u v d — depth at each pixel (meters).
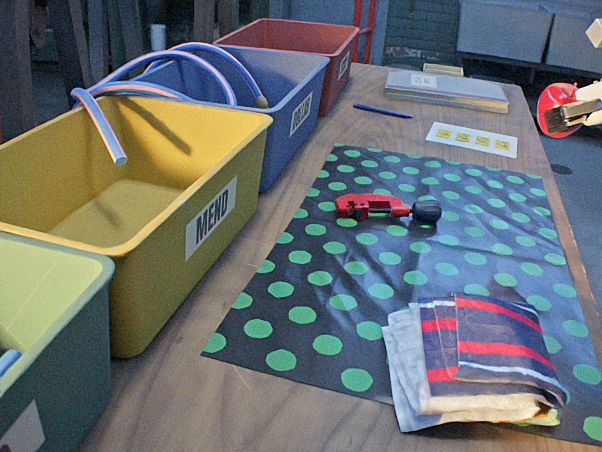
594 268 2.239
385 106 1.235
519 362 0.452
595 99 0.606
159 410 0.460
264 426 0.452
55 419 0.370
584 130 3.868
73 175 0.722
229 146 0.752
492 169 0.949
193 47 1.024
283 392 0.487
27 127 1.077
